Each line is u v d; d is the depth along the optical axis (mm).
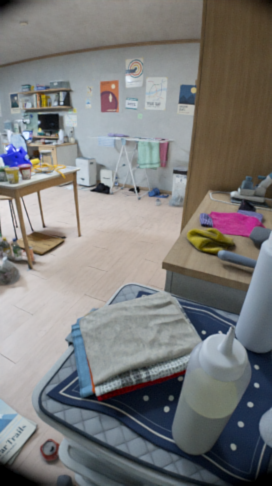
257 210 997
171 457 277
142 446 289
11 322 1402
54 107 4052
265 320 389
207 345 222
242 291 557
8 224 2696
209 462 267
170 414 330
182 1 1904
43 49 3515
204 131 1178
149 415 327
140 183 4210
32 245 2219
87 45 3403
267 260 362
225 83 1051
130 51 3370
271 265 356
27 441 827
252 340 418
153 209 3341
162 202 3643
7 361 1159
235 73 1016
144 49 3285
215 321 505
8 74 4380
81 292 1697
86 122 4150
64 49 3581
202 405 218
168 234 2624
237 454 276
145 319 464
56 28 2628
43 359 1194
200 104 1133
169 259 613
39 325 1401
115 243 2385
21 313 1477
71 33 2845
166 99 3472
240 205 986
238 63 993
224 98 1080
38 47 3385
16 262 2000
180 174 3474
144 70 3415
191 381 223
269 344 412
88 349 413
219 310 537
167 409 337
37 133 4542
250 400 348
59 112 4282
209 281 571
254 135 1093
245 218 840
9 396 993
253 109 1049
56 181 1988
